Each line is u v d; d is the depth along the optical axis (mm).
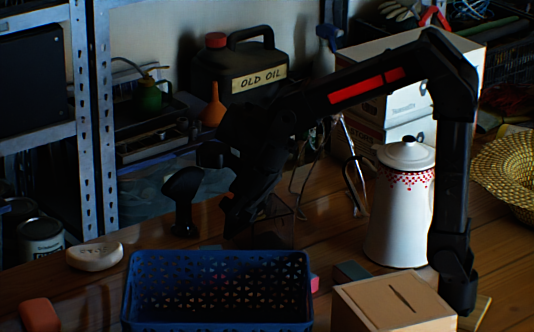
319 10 3501
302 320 1862
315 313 1924
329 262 2060
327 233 2146
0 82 2479
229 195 2266
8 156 3000
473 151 2442
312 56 3552
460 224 1834
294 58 3510
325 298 1962
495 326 1895
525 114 2583
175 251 1866
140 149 2802
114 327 1882
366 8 3616
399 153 1991
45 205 3015
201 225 2166
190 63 3217
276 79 3223
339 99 1795
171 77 3256
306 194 2273
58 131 2603
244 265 1879
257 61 3181
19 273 2016
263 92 3217
